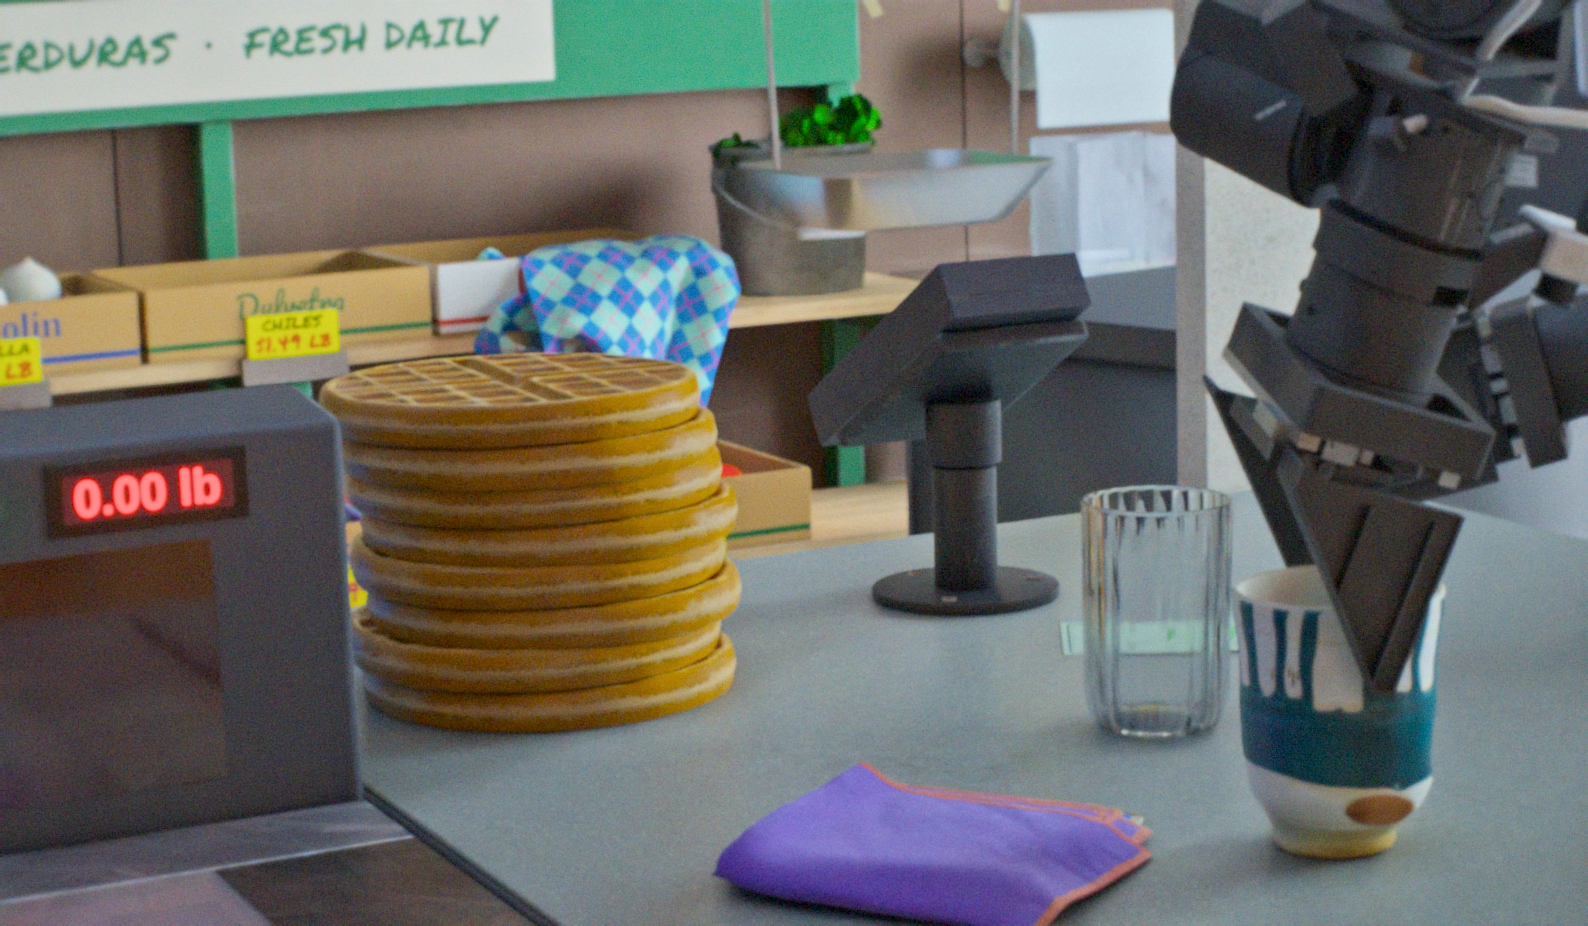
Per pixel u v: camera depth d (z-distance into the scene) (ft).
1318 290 3.388
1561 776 3.857
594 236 12.537
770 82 11.363
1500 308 4.369
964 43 13.430
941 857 3.461
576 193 12.648
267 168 11.989
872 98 13.250
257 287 10.951
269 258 11.881
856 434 5.077
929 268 13.514
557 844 3.720
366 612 4.535
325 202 12.128
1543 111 3.332
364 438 4.236
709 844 3.703
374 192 12.221
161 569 3.763
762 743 4.170
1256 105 3.415
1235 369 3.545
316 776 3.907
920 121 13.381
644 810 3.859
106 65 11.404
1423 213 3.303
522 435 4.163
